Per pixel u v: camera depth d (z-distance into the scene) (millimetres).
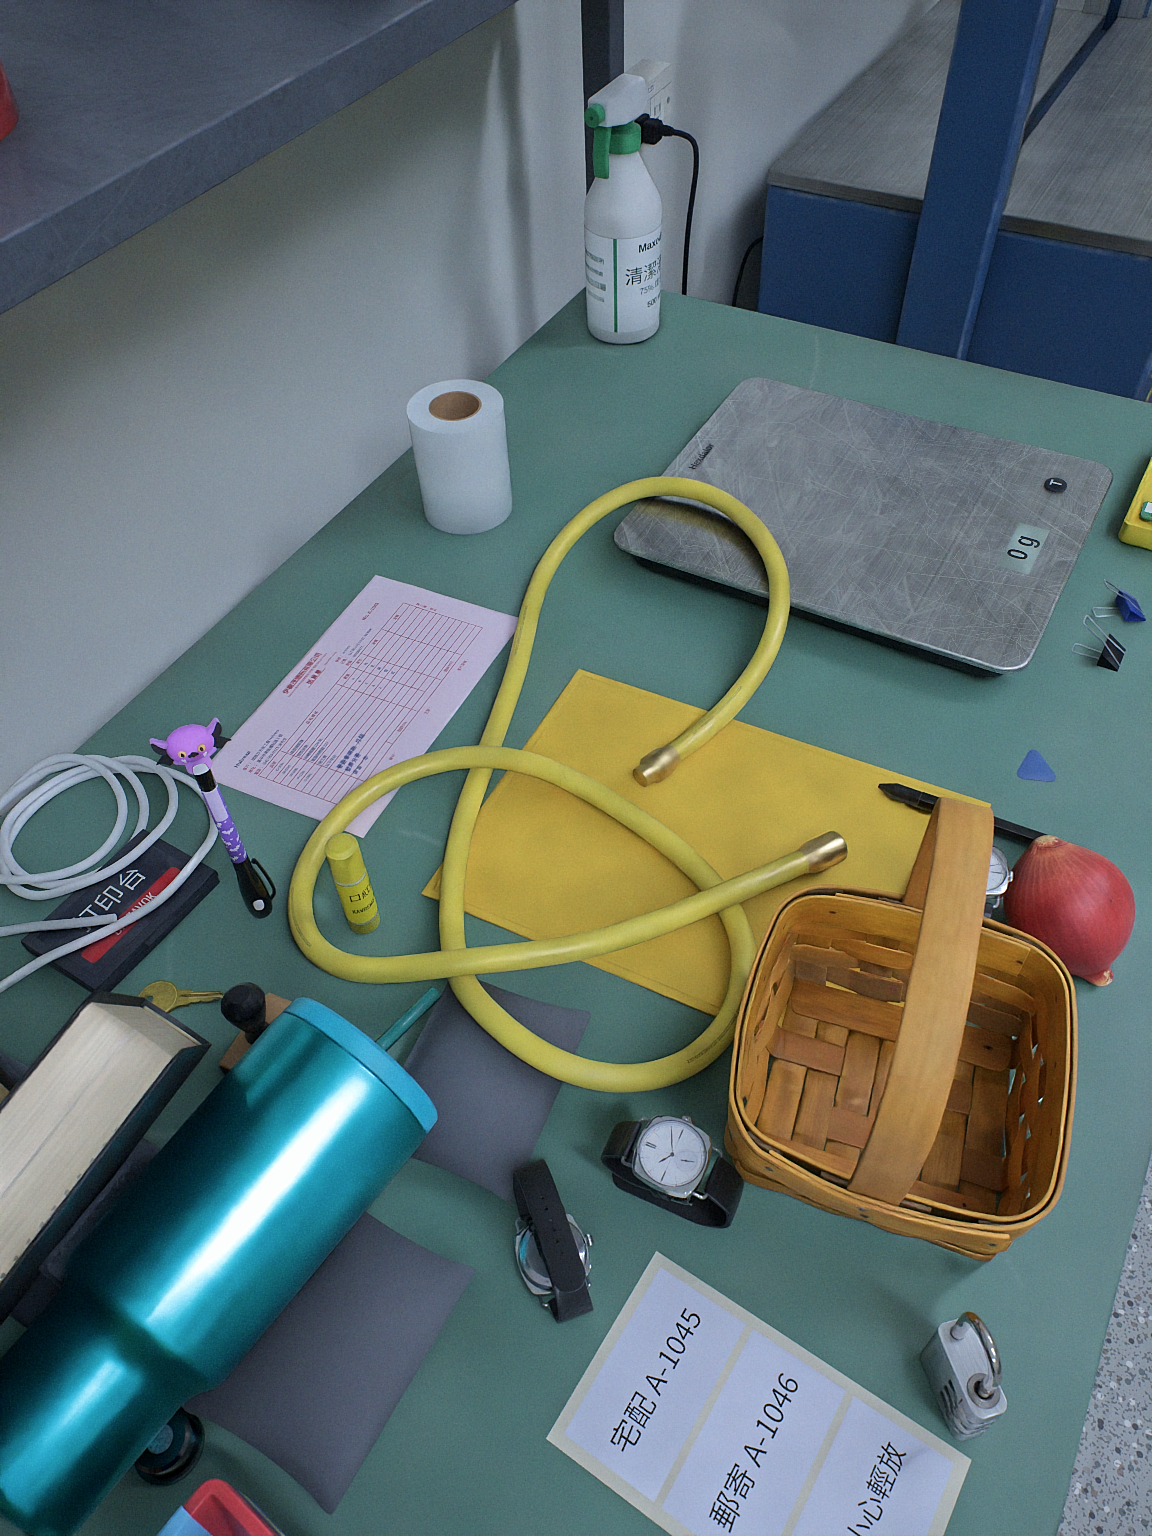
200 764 646
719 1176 586
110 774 831
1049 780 809
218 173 475
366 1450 547
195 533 978
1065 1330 584
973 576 906
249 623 946
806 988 703
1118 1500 1262
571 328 1228
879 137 1620
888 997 696
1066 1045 594
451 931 717
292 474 1060
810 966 704
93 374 833
